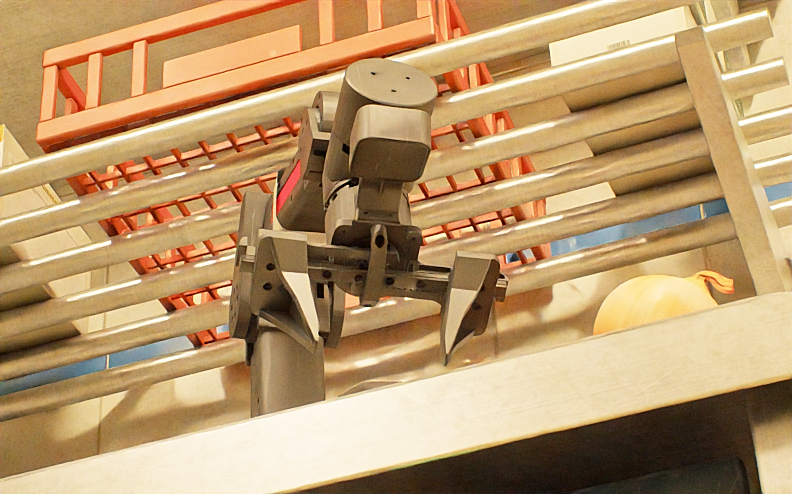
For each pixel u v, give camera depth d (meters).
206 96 1.693
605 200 1.813
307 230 1.590
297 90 1.669
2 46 2.050
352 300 1.966
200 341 1.969
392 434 1.089
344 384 1.947
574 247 1.945
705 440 1.161
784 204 1.819
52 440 2.033
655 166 1.751
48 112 1.744
